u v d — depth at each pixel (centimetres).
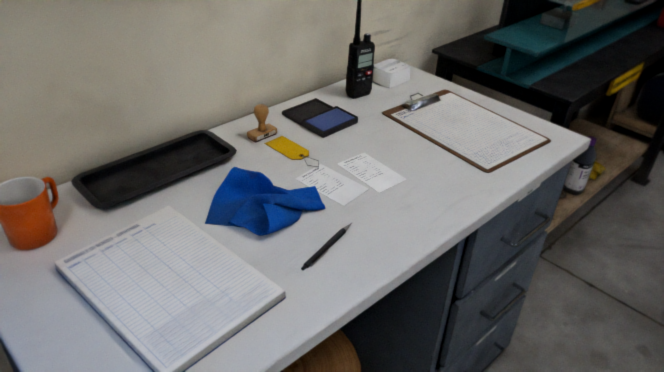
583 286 194.8
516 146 120.8
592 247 212.0
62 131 100.8
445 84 146.7
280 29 125.4
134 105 108.5
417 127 126.2
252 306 79.4
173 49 108.9
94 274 83.5
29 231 87.4
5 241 91.1
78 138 103.5
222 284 82.7
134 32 101.9
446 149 119.1
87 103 101.7
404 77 145.4
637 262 206.0
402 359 136.0
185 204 100.8
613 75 152.3
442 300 116.7
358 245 93.2
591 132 251.4
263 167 111.5
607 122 283.9
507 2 151.7
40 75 93.8
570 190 210.1
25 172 99.5
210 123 123.5
